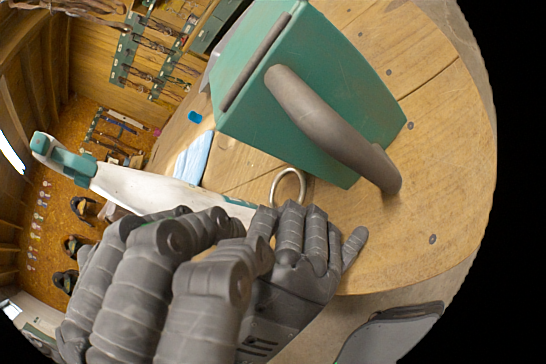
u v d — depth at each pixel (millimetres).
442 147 94
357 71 104
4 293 851
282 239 106
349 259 114
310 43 95
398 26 147
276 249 104
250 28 134
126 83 3277
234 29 644
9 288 1176
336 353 529
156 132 3642
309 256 101
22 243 2040
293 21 88
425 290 363
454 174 78
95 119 3596
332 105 117
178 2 2050
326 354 568
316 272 92
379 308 524
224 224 70
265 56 99
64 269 2349
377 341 296
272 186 255
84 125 3458
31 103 2009
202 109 686
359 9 208
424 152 110
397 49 149
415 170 114
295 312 84
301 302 85
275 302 84
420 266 79
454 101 85
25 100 1860
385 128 132
